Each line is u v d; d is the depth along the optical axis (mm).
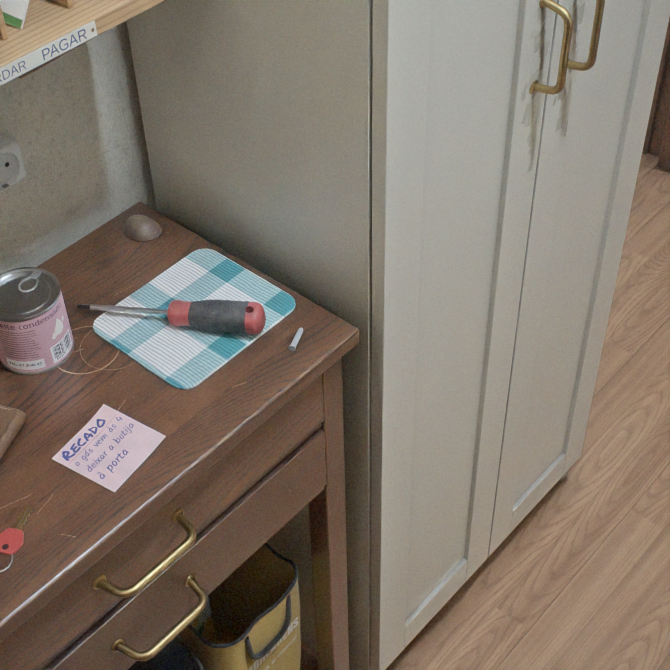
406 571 1596
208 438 1090
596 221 1566
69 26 976
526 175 1306
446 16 1040
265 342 1181
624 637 1831
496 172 1262
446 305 1320
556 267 1530
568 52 1162
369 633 1654
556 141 1327
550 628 1845
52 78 1196
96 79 1244
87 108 1253
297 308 1217
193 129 1242
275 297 1226
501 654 1814
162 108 1260
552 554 1947
